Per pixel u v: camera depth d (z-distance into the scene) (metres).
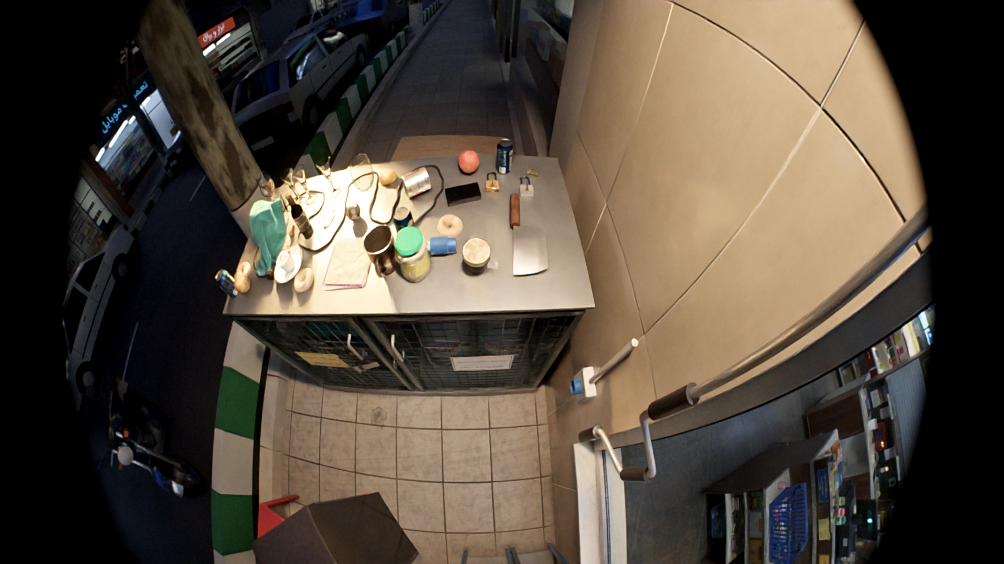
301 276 0.778
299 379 1.641
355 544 0.772
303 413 1.539
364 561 0.733
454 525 1.345
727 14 0.190
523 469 1.529
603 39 0.636
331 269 0.814
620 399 0.747
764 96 0.190
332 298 0.774
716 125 0.311
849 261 0.107
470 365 1.179
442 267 0.841
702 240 0.404
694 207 0.416
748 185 0.270
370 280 0.809
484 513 1.394
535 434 1.630
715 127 0.315
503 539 1.319
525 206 0.971
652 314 0.594
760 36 0.151
